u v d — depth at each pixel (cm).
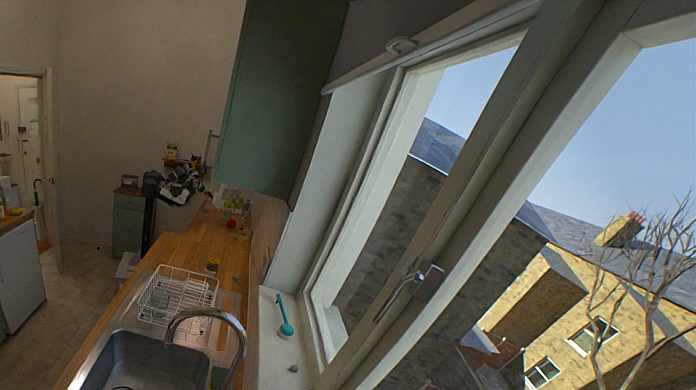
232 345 106.4
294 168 84.7
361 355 52.9
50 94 158.6
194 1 141.0
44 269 287.1
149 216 190.8
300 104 68.8
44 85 174.0
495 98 19.2
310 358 77.1
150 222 193.3
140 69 191.4
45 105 181.2
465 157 25.4
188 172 194.4
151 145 244.0
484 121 21.4
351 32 38.6
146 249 210.6
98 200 300.0
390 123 50.6
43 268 288.3
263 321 88.9
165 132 231.8
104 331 102.0
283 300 100.4
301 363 77.3
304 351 81.3
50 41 168.5
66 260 305.2
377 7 27.1
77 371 87.7
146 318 108.7
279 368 74.6
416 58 34.7
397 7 21.7
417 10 17.9
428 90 44.1
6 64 142.9
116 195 261.3
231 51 165.7
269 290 103.9
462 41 23.3
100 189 289.7
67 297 256.8
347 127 59.7
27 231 188.1
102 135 244.9
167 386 109.8
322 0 44.7
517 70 15.7
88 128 241.4
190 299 121.8
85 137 249.0
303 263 94.9
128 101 215.6
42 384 185.1
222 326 114.0
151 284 118.0
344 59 42.7
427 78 42.3
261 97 70.9
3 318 193.7
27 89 268.9
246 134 81.3
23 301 211.8
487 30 18.8
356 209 71.6
